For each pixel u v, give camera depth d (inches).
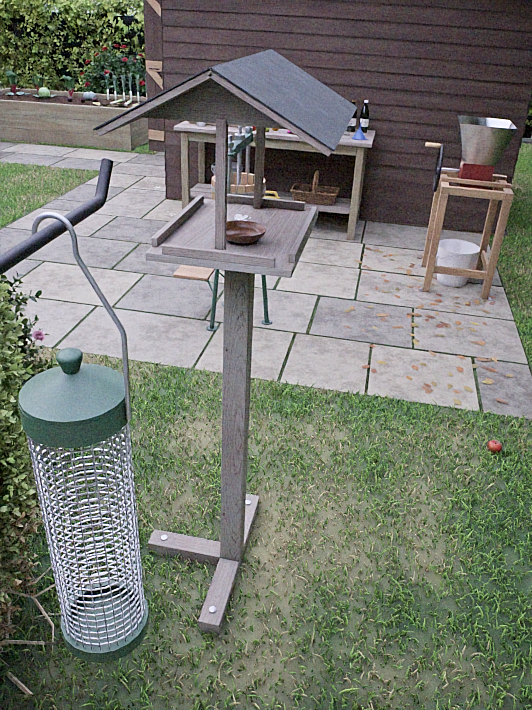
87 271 13.54
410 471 104.05
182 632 75.77
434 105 200.24
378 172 214.36
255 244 58.43
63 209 218.83
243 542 85.11
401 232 213.75
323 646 75.22
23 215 211.39
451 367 135.23
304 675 71.80
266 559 86.68
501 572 85.68
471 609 80.77
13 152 291.87
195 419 114.49
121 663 71.97
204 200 70.15
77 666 71.05
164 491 96.93
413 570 86.11
